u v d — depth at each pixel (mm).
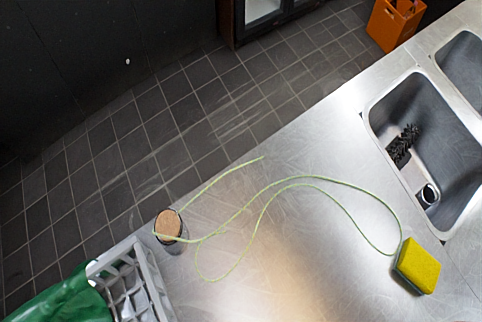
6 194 1529
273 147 639
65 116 1627
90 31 1386
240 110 1790
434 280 470
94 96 1697
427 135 823
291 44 2044
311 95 1846
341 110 684
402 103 868
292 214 575
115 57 1618
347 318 486
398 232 554
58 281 1324
